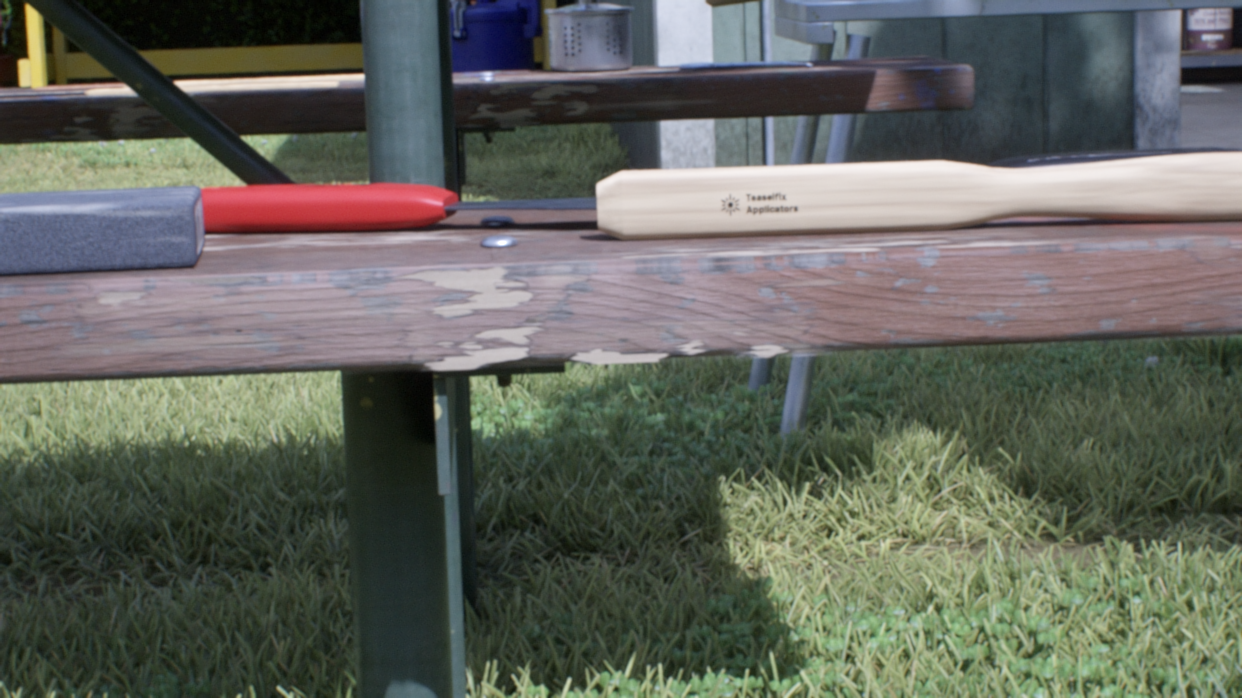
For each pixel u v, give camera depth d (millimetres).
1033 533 2367
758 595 2080
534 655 1877
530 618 2018
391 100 1366
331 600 2207
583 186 6042
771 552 2304
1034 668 1789
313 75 9392
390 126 1369
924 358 3175
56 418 2994
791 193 1001
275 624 2054
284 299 940
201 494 2534
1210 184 997
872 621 1946
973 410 2784
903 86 2243
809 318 951
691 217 1003
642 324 949
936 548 2357
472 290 943
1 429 2858
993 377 3001
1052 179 1001
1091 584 2047
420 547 1059
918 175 1000
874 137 5112
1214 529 2418
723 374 3204
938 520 2428
